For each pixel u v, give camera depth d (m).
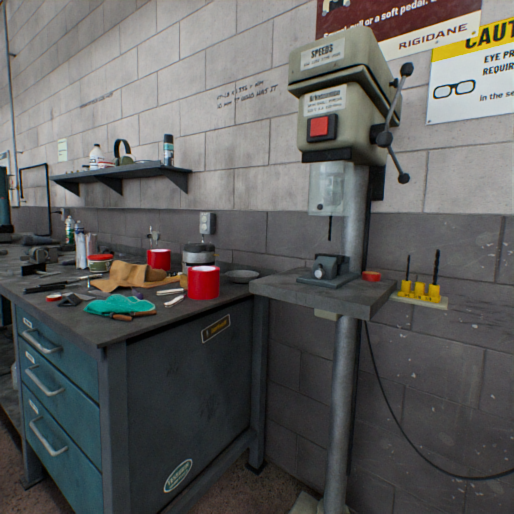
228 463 1.115
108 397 0.677
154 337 0.827
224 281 1.229
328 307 0.589
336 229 1.058
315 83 0.621
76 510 0.873
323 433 1.158
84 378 0.755
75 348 0.775
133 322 0.750
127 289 1.061
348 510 1.017
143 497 0.848
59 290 1.023
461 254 0.837
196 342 0.968
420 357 0.924
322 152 0.661
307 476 1.222
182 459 0.965
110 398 0.680
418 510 0.964
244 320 1.184
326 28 1.018
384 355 0.991
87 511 0.819
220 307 1.054
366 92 0.658
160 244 1.720
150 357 0.822
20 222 3.324
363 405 1.050
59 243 2.346
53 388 0.908
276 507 1.134
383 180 0.871
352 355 0.906
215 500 1.155
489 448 0.834
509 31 0.737
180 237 1.604
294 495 1.184
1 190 2.447
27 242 2.146
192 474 1.013
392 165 0.927
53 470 0.977
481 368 0.830
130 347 0.767
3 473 1.247
